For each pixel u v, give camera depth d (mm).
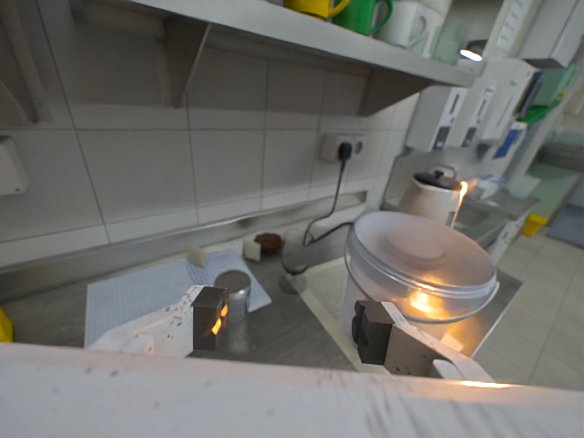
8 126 348
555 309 1850
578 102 2427
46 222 422
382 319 87
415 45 776
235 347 391
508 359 1429
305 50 541
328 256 635
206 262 564
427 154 1135
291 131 641
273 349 394
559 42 1141
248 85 522
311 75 602
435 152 1179
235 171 595
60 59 349
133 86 410
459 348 432
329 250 660
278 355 386
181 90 393
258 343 401
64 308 420
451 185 560
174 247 566
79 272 470
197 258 533
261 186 662
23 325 386
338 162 806
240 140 567
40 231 423
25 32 321
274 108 582
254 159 612
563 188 2797
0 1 299
